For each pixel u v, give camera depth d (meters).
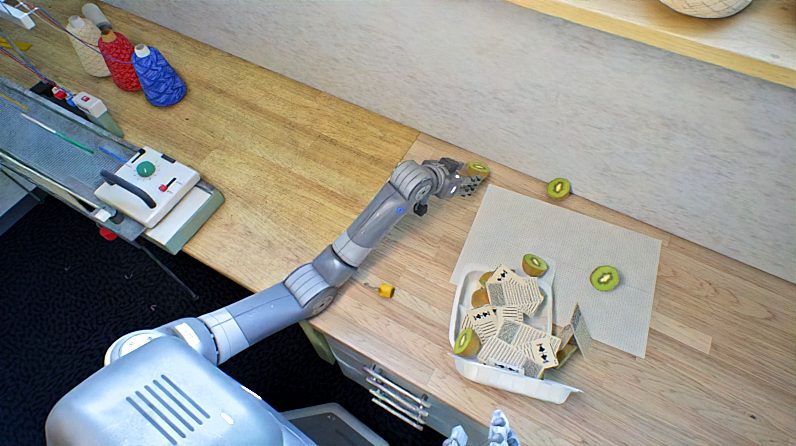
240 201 1.116
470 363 0.681
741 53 0.495
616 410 0.850
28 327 1.741
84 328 1.735
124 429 0.352
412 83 1.107
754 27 0.518
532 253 1.027
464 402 0.861
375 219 0.873
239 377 1.629
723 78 0.733
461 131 1.150
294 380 1.620
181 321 0.731
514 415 0.848
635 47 0.766
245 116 1.269
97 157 1.125
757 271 0.994
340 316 0.956
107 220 1.009
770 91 0.712
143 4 1.457
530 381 0.675
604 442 0.821
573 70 0.858
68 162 1.116
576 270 1.002
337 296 0.980
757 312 0.945
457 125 1.140
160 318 1.751
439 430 1.402
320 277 0.900
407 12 0.951
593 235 1.049
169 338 0.442
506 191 1.118
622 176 0.995
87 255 1.903
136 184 1.027
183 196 1.056
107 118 1.164
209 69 1.376
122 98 1.316
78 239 1.945
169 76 1.235
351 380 1.617
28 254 1.911
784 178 0.810
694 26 0.521
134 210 0.990
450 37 0.944
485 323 0.888
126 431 0.351
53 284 1.835
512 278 0.912
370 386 1.432
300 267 0.904
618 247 1.031
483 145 1.148
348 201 1.111
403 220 1.079
